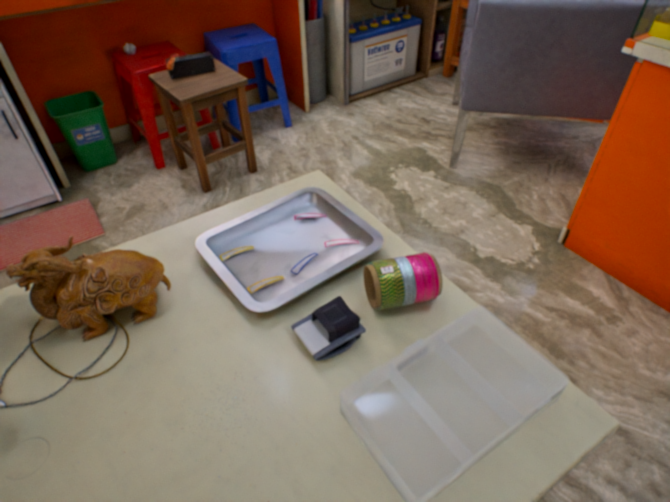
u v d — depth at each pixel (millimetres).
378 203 2083
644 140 1463
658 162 1454
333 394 565
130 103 2373
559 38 1803
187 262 734
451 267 1787
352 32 2636
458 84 2660
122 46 2268
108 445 526
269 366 595
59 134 2329
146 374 590
